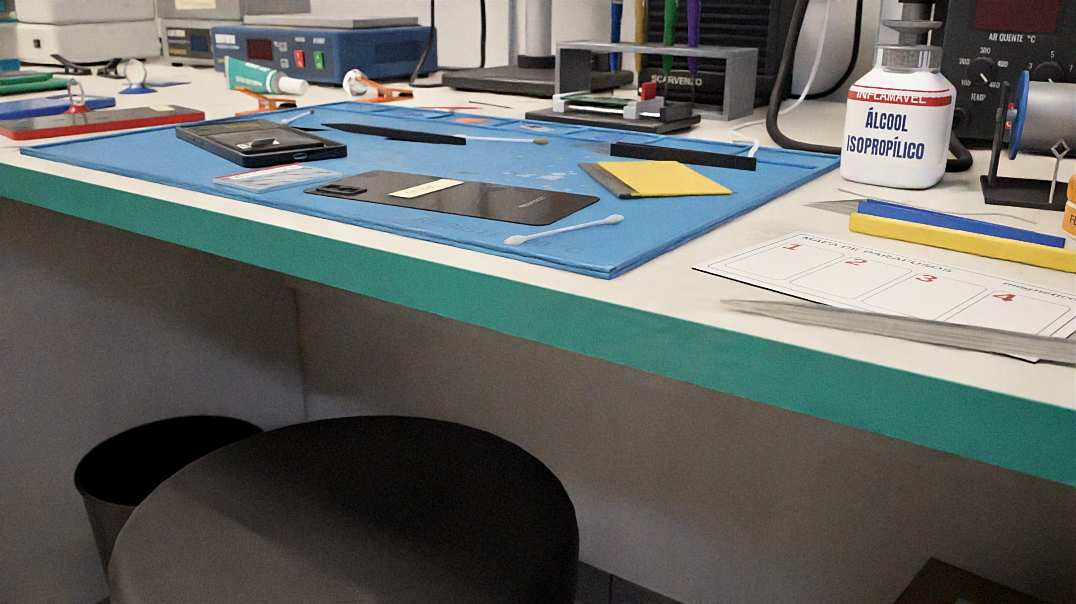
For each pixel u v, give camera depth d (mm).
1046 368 300
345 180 552
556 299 373
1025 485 935
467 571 568
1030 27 654
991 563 1009
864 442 1027
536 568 571
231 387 1506
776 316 342
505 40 1181
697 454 1199
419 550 588
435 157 629
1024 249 409
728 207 498
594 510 1331
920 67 545
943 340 316
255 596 542
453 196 513
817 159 636
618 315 357
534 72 1037
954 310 348
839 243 436
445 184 540
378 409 1551
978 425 288
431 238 436
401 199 505
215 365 1470
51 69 1281
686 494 1227
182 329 1404
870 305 353
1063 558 961
